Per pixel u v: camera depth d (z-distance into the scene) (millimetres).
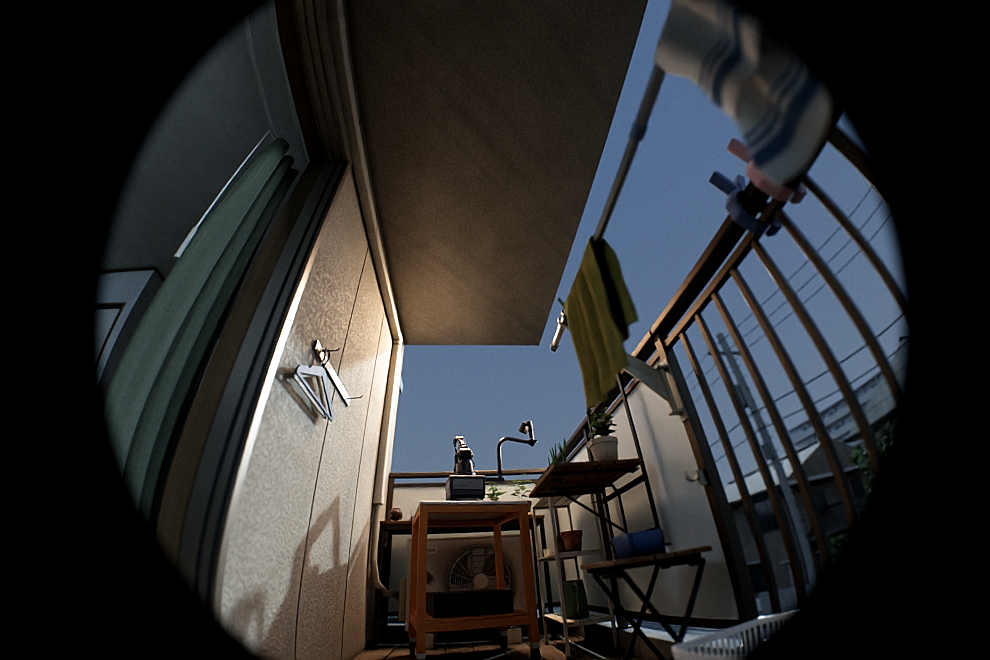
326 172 1495
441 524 2090
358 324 1916
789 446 744
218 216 1132
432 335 3501
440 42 1570
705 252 1023
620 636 1451
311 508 1250
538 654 1399
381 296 2482
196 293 976
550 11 1484
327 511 1403
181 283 945
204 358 1127
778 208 780
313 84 1286
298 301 1098
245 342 958
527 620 1488
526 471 2861
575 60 1669
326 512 1391
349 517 1698
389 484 2704
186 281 959
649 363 1384
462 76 1707
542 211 2415
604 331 893
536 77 1731
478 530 2537
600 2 1452
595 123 1943
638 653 1276
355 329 1860
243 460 777
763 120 444
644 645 1241
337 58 1308
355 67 1621
